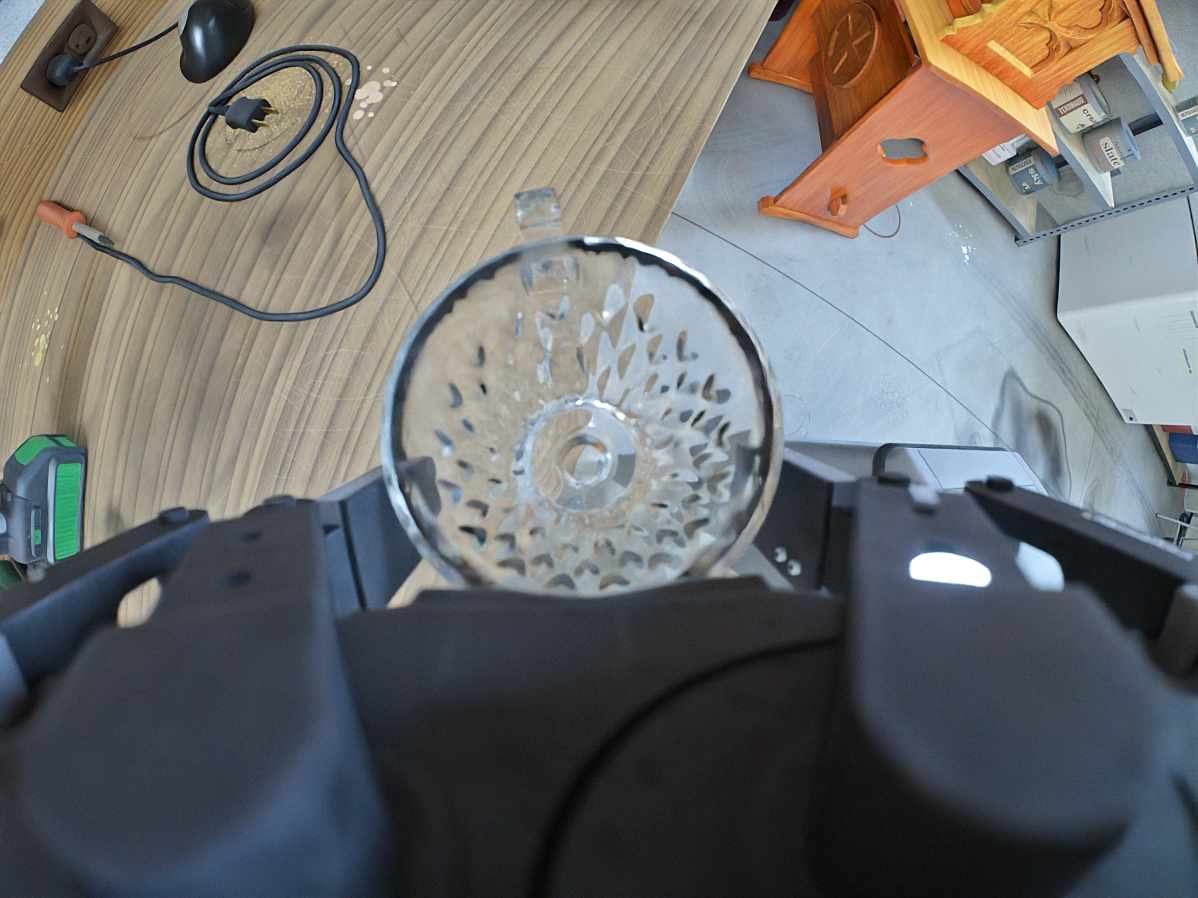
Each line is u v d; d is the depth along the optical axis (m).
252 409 0.242
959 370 1.283
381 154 0.237
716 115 0.258
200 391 0.236
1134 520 1.561
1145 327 0.897
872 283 1.221
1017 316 1.308
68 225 0.182
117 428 0.227
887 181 0.854
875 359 1.240
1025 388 1.334
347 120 0.231
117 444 0.228
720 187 1.150
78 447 0.216
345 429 0.251
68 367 0.213
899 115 0.608
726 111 1.132
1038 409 1.352
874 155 0.767
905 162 0.760
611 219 0.257
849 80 0.711
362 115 0.232
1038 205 1.300
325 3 0.213
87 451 0.223
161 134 0.206
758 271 1.180
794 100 1.149
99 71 0.163
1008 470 0.553
